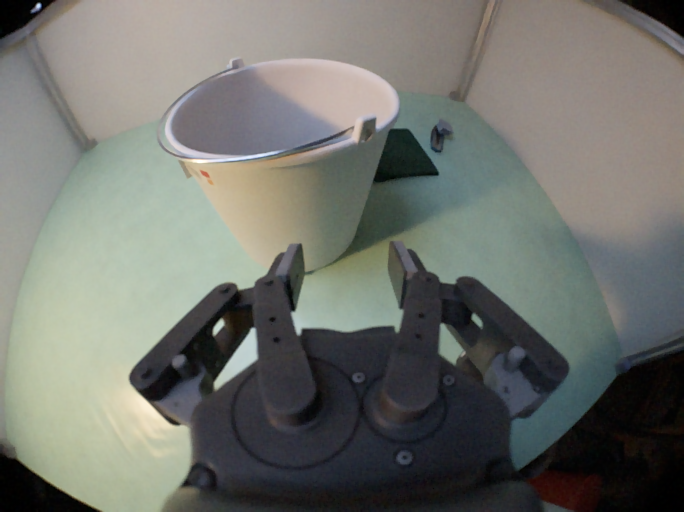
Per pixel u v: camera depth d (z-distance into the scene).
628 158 0.307
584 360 0.346
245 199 0.236
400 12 0.596
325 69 0.345
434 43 0.712
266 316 0.069
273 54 0.679
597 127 0.378
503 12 0.510
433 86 0.898
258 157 0.176
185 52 0.562
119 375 0.288
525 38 0.488
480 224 0.531
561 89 0.452
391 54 0.752
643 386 0.807
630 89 0.228
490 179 0.631
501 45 0.605
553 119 0.526
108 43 0.384
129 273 0.400
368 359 0.061
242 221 0.283
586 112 0.397
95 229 0.449
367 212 0.523
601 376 0.317
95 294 0.361
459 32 0.662
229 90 0.326
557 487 0.457
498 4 0.501
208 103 0.304
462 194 0.581
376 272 0.448
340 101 0.385
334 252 0.415
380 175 0.574
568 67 0.391
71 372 0.256
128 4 0.312
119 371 0.292
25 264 0.342
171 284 0.401
